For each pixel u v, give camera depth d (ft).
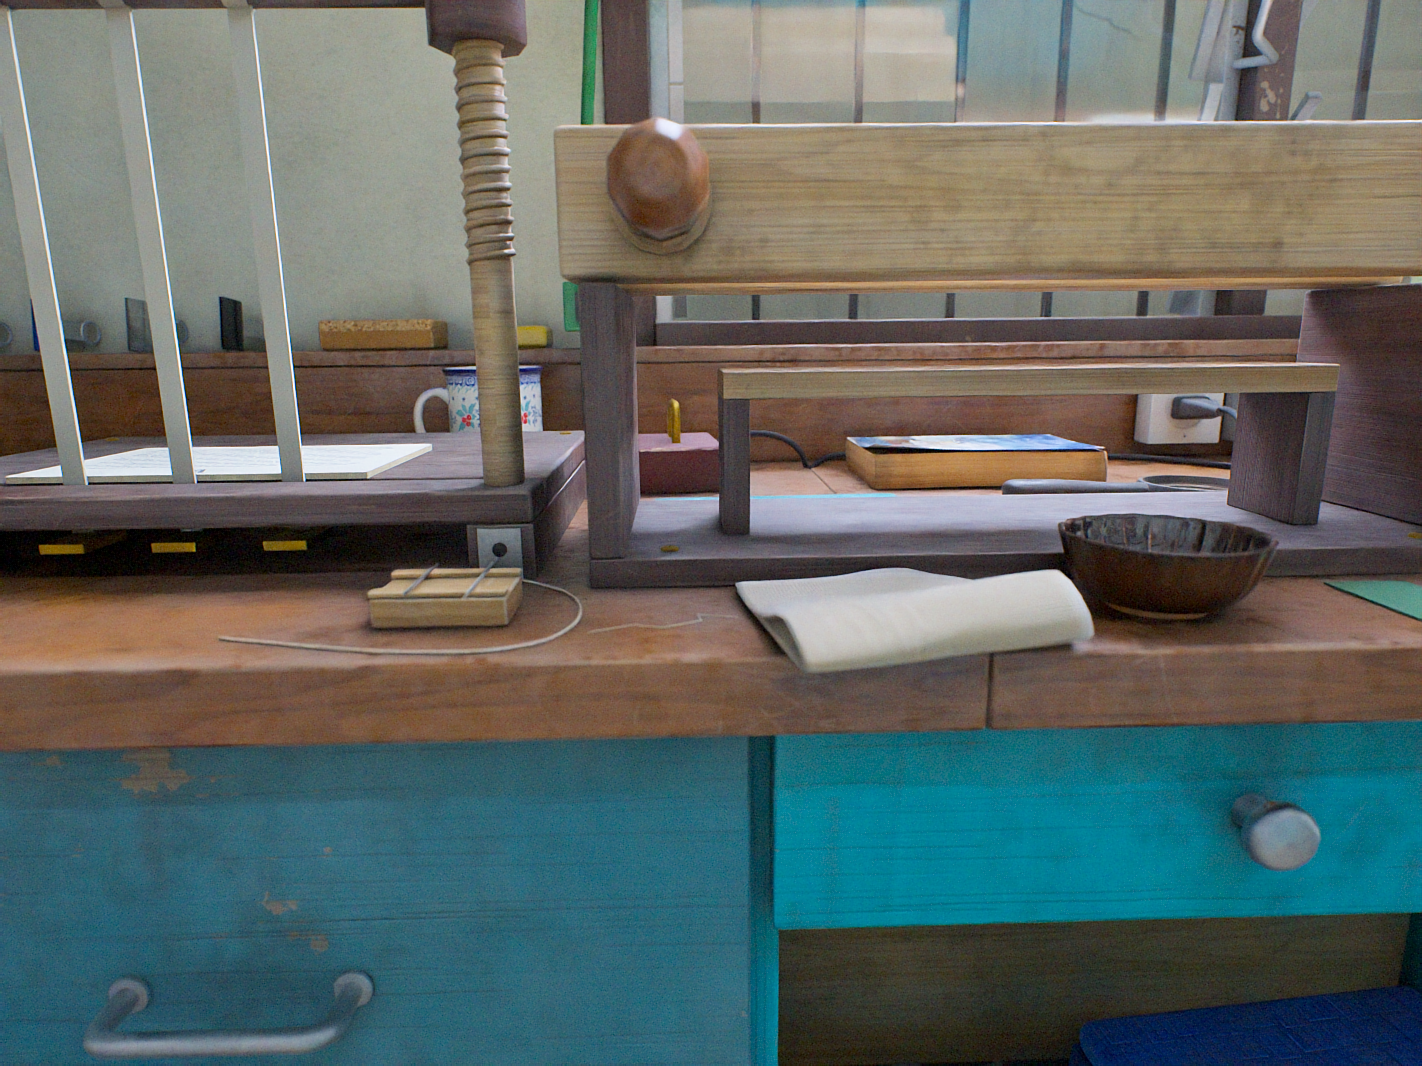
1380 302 1.750
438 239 3.040
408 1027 1.363
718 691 1.179
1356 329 1.814
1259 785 1.311
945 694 1.188
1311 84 6.838
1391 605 1.338
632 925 1.334
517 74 2.934
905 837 1.314
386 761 1.266
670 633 1.263
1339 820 1.327
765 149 1.380
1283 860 1.233
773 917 1.341
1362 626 1.259
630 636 1.252
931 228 1.412
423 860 1.301
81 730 1.167
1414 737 1.300
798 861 1.318
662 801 1.291
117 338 3.083
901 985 3.681
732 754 1.277
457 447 2.135
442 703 1.172
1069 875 1.335
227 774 1.264
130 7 1.477
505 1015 1.363
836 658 1.094
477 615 1.294
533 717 1.180
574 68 2.934
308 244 3.032
